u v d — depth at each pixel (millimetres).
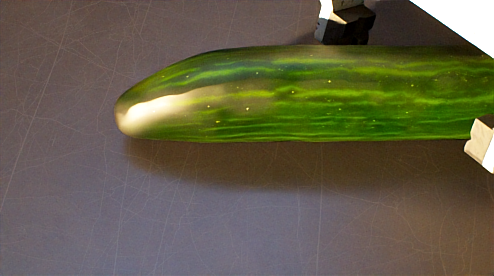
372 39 542
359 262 470
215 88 486
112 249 486
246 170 503
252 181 500
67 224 496
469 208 481
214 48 548
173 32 557
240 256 477
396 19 548
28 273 483
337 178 496
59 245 490
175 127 497
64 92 541
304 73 482
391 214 482
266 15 558
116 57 551
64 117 532
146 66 546
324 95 481
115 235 490
